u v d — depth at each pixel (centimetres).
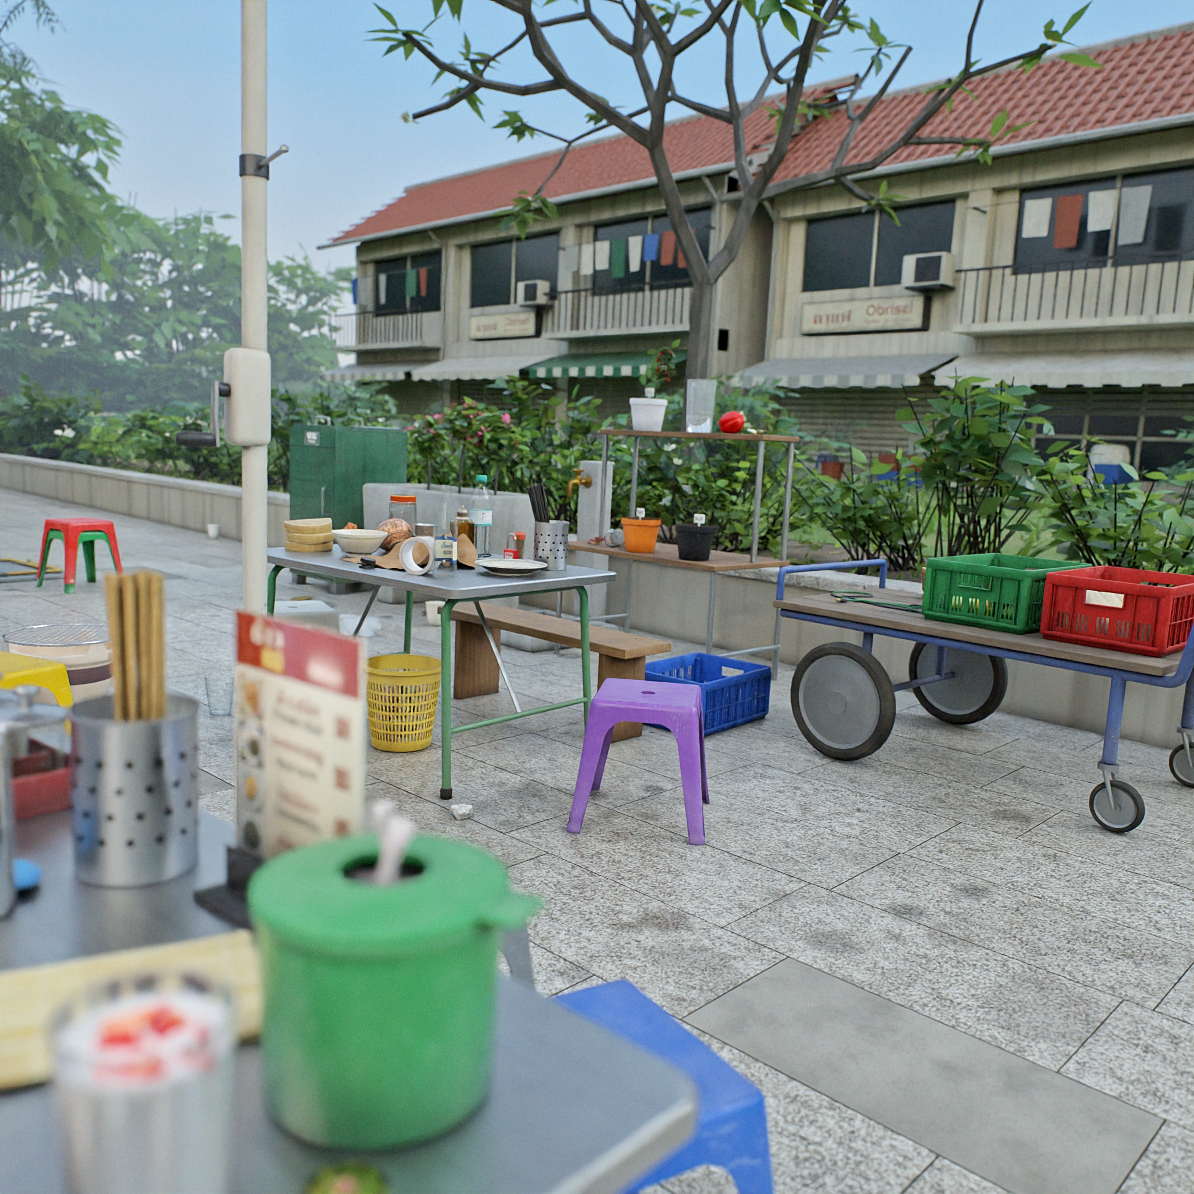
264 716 74.3
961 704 343.1
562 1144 52.2
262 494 168.2
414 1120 51.3
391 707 283.7
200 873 81.7
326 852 57.1
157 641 80.0
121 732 76.7
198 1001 43.7
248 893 76.9
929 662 350.2
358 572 262.3
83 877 78.9
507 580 257.7
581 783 234.2
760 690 338.6
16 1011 60.2
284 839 73.9
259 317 163.7
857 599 318.7
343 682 67.8
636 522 392.9
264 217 162.2
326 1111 50.6
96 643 312.3
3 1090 54.4
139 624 81.1
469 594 243.1
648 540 395.6
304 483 570.1
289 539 296.6
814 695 303.1
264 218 162.2
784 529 391.1
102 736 76.7
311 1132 51.1
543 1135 52.8
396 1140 51.1
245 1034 59.5
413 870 59.8
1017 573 272.7
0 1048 56.4
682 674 353.5
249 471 166.8
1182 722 289.7
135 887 78.7
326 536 298.4
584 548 410.8
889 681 287.0
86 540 552.3
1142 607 252.1
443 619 248.6
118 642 79.2
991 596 279.1
